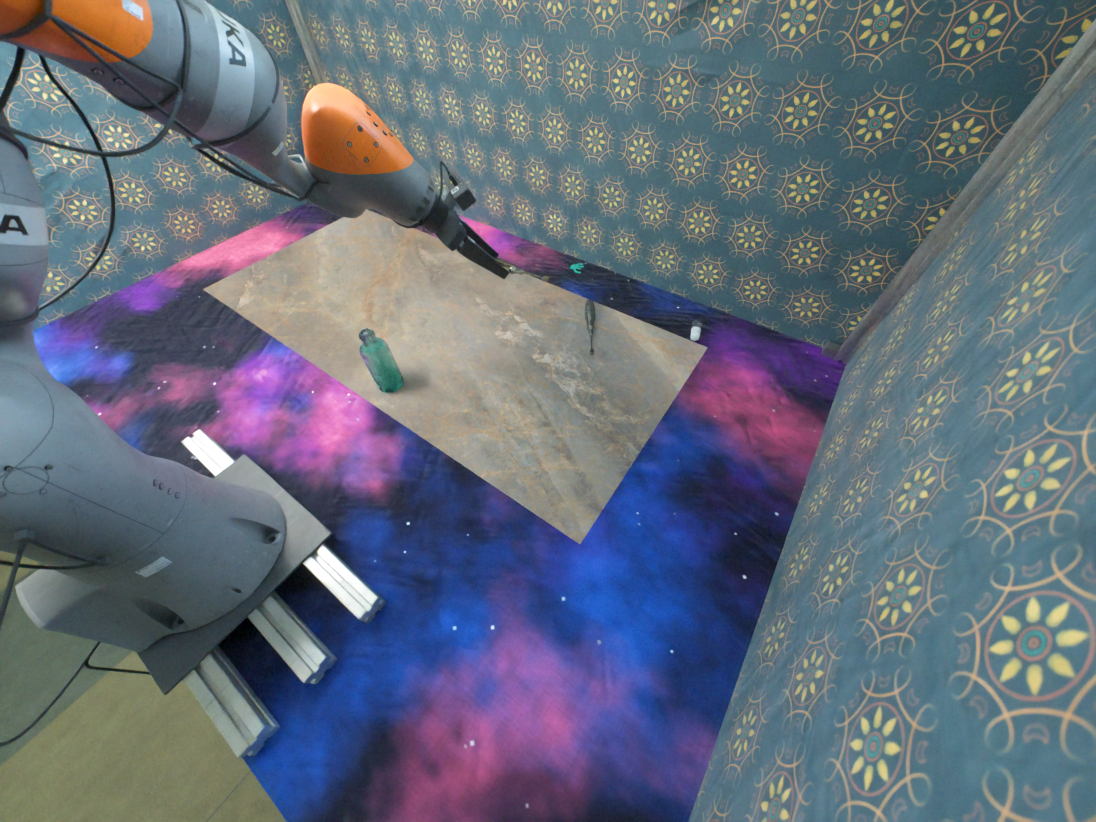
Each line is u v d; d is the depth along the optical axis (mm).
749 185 870
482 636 637
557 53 919
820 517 617
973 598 274
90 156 1070
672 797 520
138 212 1192
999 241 524
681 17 753
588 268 1249
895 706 290
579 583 683
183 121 428
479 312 1128
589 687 594
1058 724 191
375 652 627
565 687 594
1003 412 344
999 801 198
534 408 915
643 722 567
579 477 805
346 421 906
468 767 542
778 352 1007
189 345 1074
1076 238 373
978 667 245
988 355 411
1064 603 217
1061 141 504
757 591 669
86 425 415
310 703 589
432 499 784
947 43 597
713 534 729
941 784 229
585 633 637
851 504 536
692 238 1022
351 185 604
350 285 1221
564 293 1173
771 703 462
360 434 883
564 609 659
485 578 691
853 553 463
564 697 587
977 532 302
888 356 707
